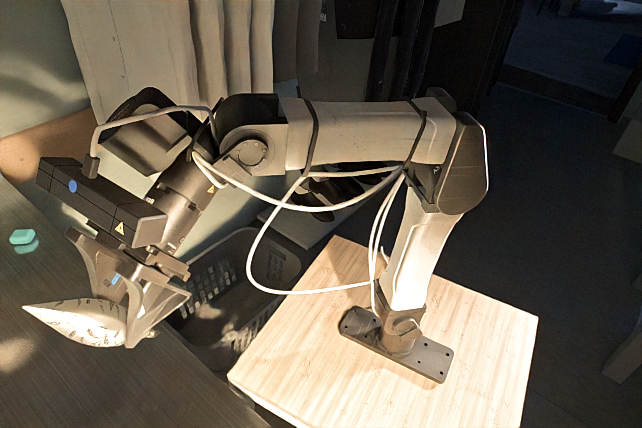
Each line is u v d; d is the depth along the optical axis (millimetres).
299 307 825
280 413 699
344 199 2250
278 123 396
